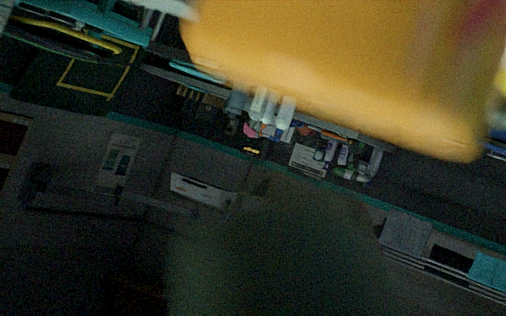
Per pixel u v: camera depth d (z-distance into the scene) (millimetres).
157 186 6359
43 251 5538
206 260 137
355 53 220
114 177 5938
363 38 221
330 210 142
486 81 240
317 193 145
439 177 5710
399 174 5801
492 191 5580
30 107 5163
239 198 143
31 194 5323
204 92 5810
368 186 5697
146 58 5935
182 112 6130
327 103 237
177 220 6241
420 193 5725
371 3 222
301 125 5587
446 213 5639
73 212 5682
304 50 221
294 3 224
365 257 141
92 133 5657
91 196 5517
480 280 5094
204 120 6190
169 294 5989
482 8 234
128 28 2825
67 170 5544
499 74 248
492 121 805
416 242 5265
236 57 228
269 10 225
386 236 5335
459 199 5634
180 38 6133
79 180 5658
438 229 5631
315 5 222
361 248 141
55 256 5640
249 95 5605
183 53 4080
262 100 3964
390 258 5575
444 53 227
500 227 5510
